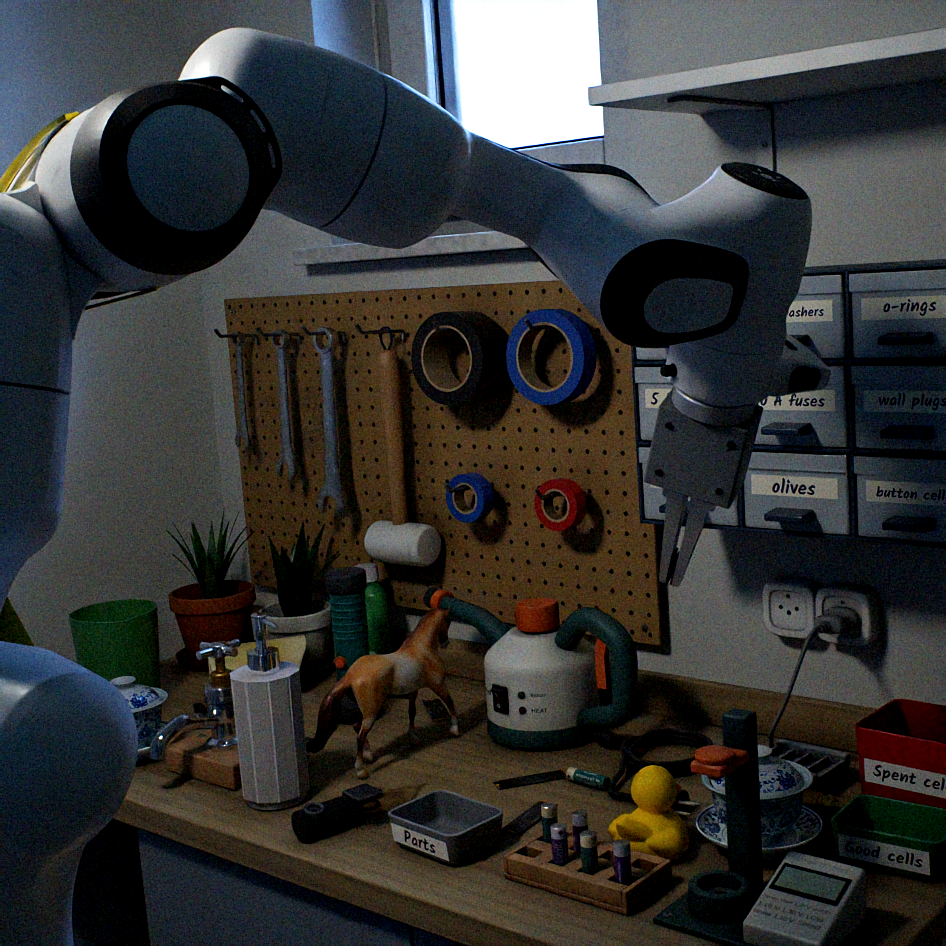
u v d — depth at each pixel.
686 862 1.208
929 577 1.372
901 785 1.263
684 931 1.082
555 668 1.492
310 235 1.871
